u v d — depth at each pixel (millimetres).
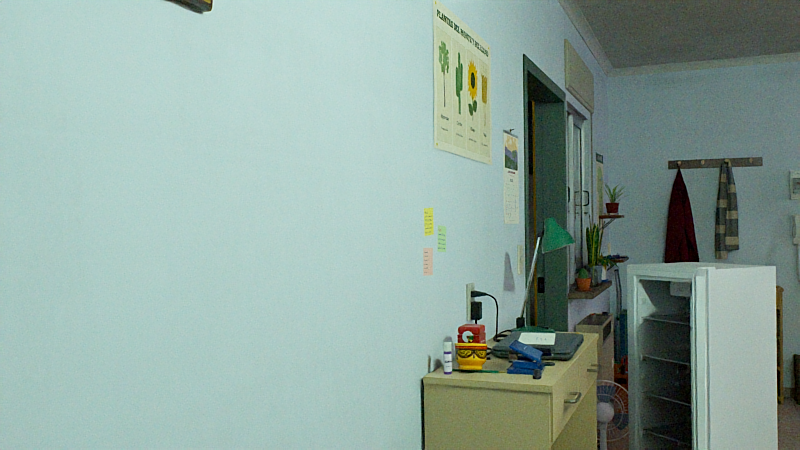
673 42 5143
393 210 1799
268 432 1270
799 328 5559
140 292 983
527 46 3235
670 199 5835
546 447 1828
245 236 1211
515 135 2987
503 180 2813
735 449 3001
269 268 1278
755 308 3061
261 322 1253
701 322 2535
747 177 5686
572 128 4595
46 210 842
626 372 5465
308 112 1411
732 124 5723
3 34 792
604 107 5875
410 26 1918
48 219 845
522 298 3095
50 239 847
